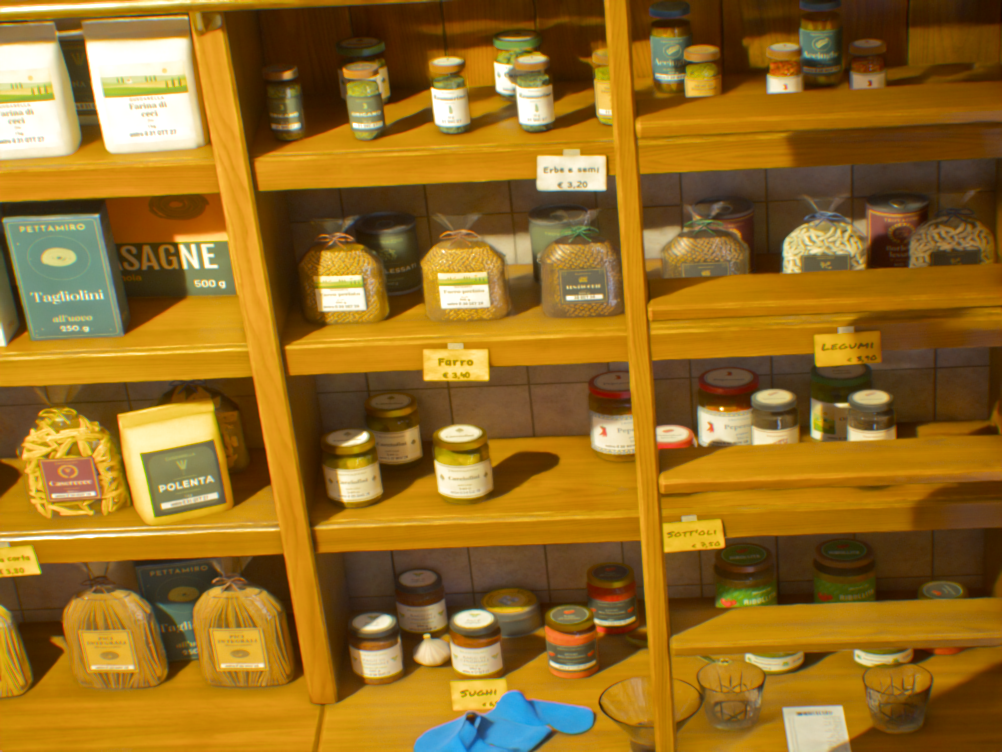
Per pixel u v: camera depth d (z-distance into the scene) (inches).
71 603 129.52
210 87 108.70
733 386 125.18
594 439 127.55
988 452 107.50
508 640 134.37
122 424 121.80
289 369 117.72
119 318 118.69
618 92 100.88
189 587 131.56
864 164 121.73
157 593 131.48
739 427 126.07
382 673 130.20
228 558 136.46
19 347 118.75
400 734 126.27
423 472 128.12
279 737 126.67
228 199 111.92
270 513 124.79
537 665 131.77
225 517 124.67
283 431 119.25
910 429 129.57
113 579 137.43
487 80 119.40
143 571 130.55
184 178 111.85
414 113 116.14
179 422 122.75
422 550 135.94
